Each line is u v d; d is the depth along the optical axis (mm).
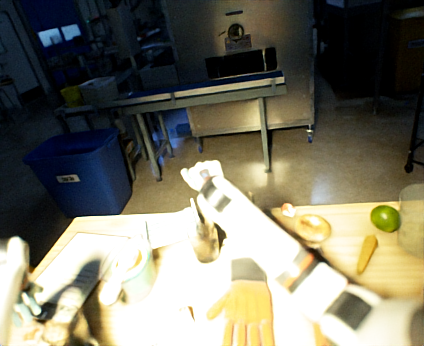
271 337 602
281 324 639
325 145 2947
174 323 688
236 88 2400
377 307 393
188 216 925
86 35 9788
